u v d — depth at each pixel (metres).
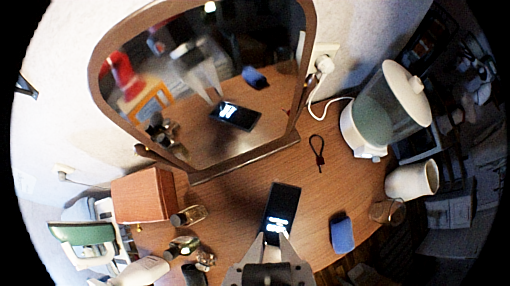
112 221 0.265
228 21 0.081
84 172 0.220
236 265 0.132
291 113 0.243
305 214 0.302
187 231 0.283
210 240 0.279
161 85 0.101
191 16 0.066
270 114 0.217
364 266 0.743
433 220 0.720
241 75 0.133
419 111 0.149
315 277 0.836
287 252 0.157
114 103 0.083
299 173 0.337
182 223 0.205
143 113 0.112
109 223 0.244
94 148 0.191
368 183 0.322
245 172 0.339
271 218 0.292
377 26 0.190
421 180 0.176
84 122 0.128
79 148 0.154
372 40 0.236
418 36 0.541
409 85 0.162
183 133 0.167
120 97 0.084
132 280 0.113
